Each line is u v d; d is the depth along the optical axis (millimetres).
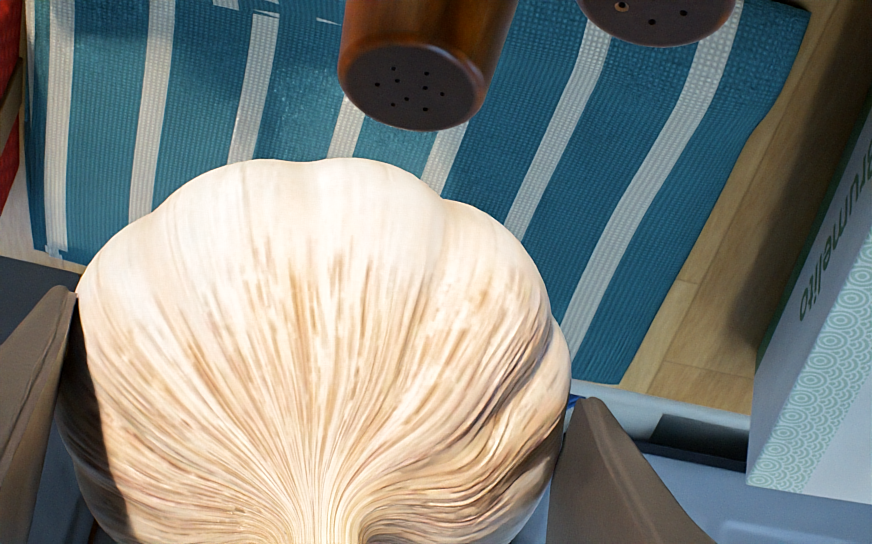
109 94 505
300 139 511
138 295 176
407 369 174
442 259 179
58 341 169
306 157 518
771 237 521
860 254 433
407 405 173
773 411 520
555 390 187
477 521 184
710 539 165
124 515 184
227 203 176
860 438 512
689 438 2031
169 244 176
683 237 523
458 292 177
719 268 540
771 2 429
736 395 605
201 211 176
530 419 184
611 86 454
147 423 174
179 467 175
